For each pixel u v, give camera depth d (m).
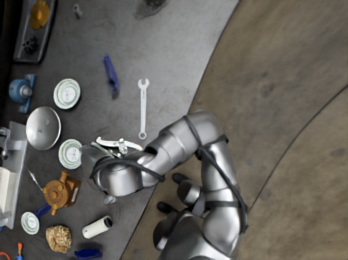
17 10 0.530
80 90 0.556
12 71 0.636
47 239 0.761
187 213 0.655
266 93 0.883
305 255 1.016
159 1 0.385
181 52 0.402
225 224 0.303
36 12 0.504
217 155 0.296
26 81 0.580
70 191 0.600
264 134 0.948
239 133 1.014
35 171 0.729
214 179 0.304
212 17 0.355
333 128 0.823
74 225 0.724
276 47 0.824
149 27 0.412
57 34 0.520
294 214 0.988
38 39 0.549
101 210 0.656
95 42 0.484
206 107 1.056
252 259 1.190
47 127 0.633
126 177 0.288
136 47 0.444
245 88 0.919
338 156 0.841
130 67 0.471
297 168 0.918
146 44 0.430
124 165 0.291
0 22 0.520
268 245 1.113
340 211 0.893
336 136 0.826
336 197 0.884
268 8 0.809
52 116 0.606
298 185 0.938
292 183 0.950
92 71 0.520
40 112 0.615
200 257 0.344
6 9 0.503
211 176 0.307
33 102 0.641
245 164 1.053
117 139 0.559
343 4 0.752
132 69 0.471
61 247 0.748
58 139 0.645
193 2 0.361
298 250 1.027
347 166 0.840
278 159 0.950
